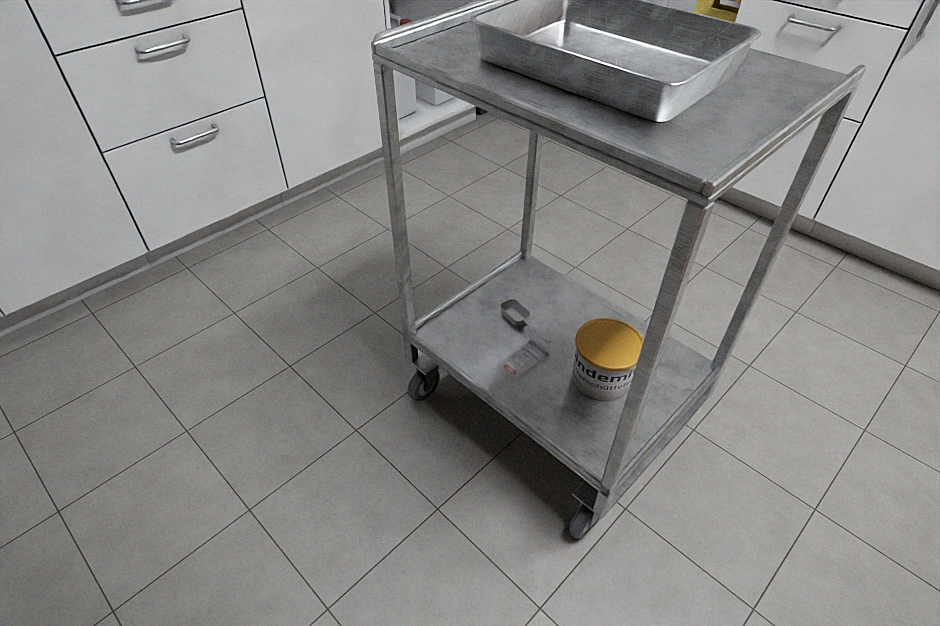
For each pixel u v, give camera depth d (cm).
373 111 218.8
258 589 121.3
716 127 77.8
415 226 210.7
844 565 124.9
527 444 145.9
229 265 195.2
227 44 169.6
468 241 204.5
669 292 76.6
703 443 146.0
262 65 179.9
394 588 121.3
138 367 163.8
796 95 84.5
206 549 127.3
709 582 122.2
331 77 199.0
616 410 126.3
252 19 171.1
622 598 119.9
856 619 117.4
